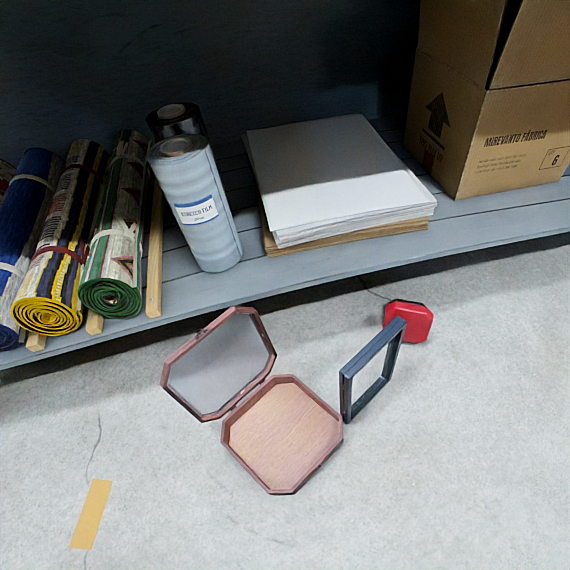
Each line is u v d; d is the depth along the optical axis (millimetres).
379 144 789
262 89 905
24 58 707
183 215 528
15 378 736
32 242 643
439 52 623
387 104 1045
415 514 584
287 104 962
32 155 757
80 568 536
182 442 657
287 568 542
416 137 822
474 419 673
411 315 675
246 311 547
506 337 772
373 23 836
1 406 699
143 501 597
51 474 621
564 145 720
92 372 742
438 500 595
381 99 1026
